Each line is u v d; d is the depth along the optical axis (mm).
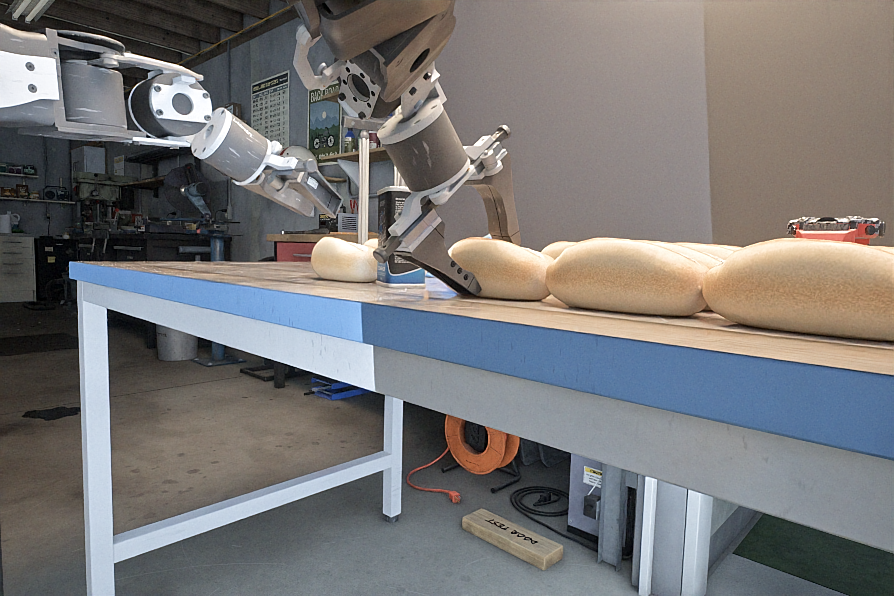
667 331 315
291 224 4110
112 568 1139
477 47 1440
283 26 4062
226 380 3411
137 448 2256
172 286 716
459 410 385
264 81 4266
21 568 1417
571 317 371
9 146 7520
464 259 504
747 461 258
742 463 260
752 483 257
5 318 5776
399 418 1685
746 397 248
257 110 4357
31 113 395
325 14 243
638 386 283
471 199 1477
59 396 2971
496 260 480
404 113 407
